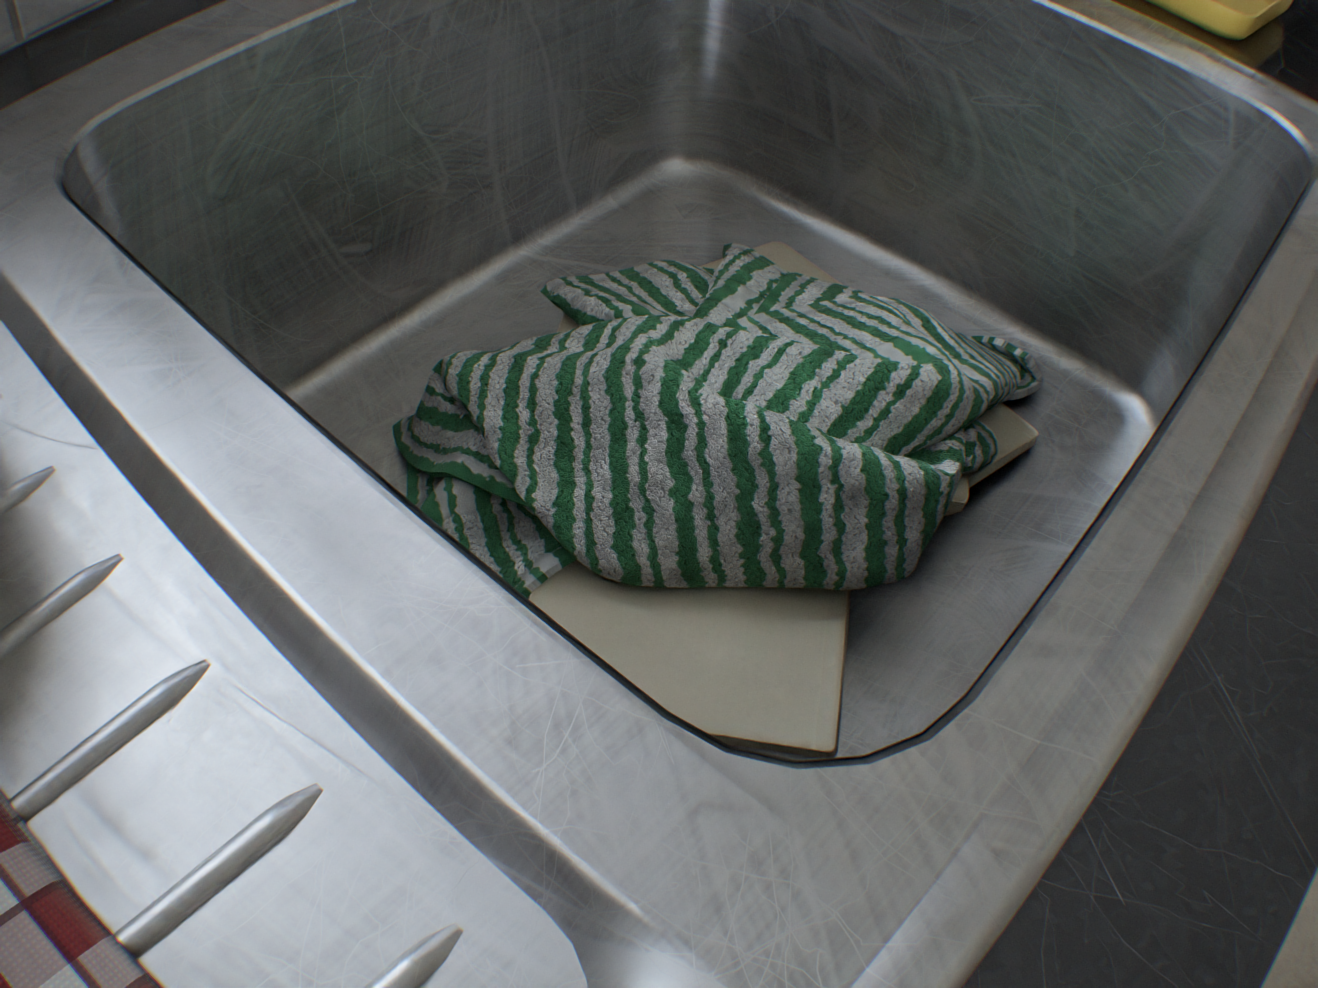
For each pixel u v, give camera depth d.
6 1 0.446
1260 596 0.260
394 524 0.266
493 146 0.604
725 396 0.474
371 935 0.202
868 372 0.458
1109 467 0.563
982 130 0.580
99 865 0.205
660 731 0.231
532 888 0.210
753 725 0.447
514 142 0.616
